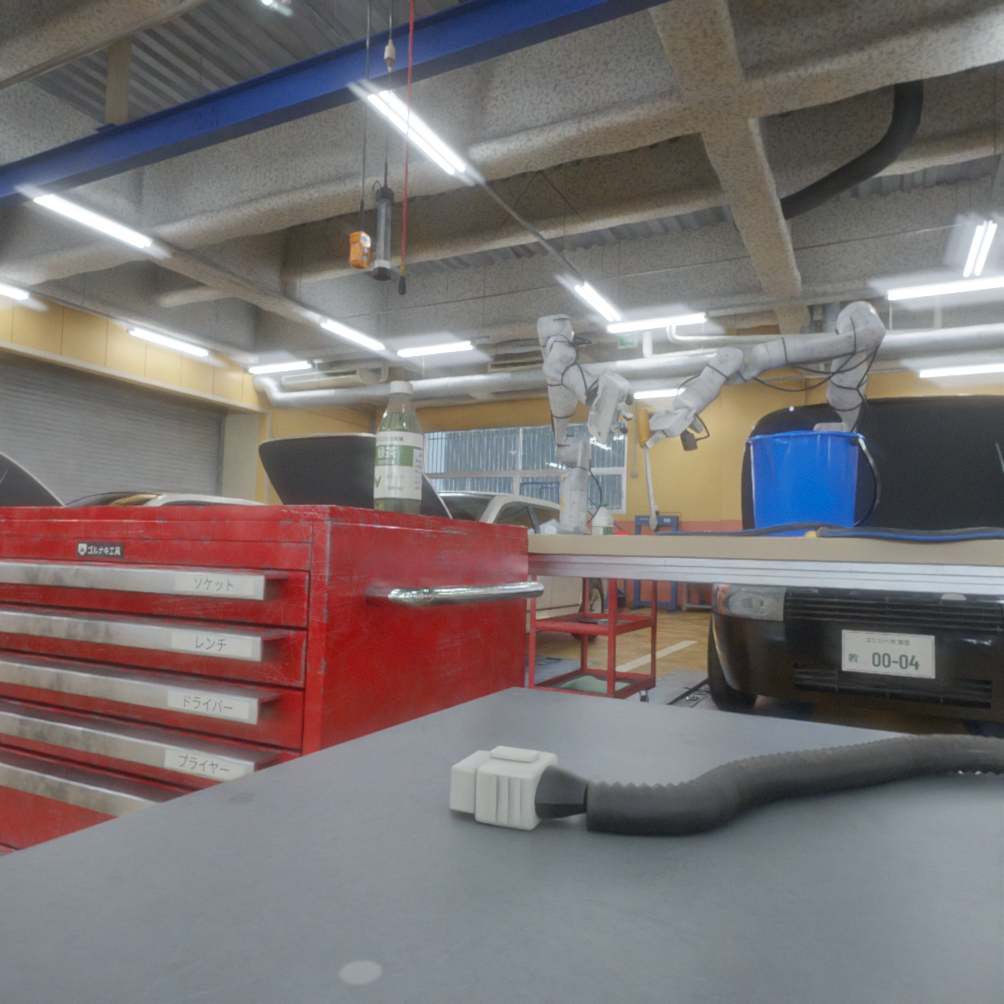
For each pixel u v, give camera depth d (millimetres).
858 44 4401
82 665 869
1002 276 7347
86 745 805
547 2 3669
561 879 197
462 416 14647
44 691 898
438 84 5914
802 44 4671
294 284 9289
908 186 7795
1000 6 4076
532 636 3519
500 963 156
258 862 202
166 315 10477
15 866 196
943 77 6068
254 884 189
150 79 6383
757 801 255
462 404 14630
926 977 156
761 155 5491
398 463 1031
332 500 5512
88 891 183
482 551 996
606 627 3360
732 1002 145
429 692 878
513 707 418
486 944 163
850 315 1802
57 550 906
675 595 12013
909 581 977
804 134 6554
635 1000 144
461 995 144
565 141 5285
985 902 192
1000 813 262
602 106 5250
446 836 224
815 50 4622
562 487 2512
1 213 8549
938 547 955
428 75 4024
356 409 14479
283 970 151
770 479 1752
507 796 231
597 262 9454
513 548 1080
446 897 185
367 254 2836
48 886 185
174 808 242
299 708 720
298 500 5624
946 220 7729
